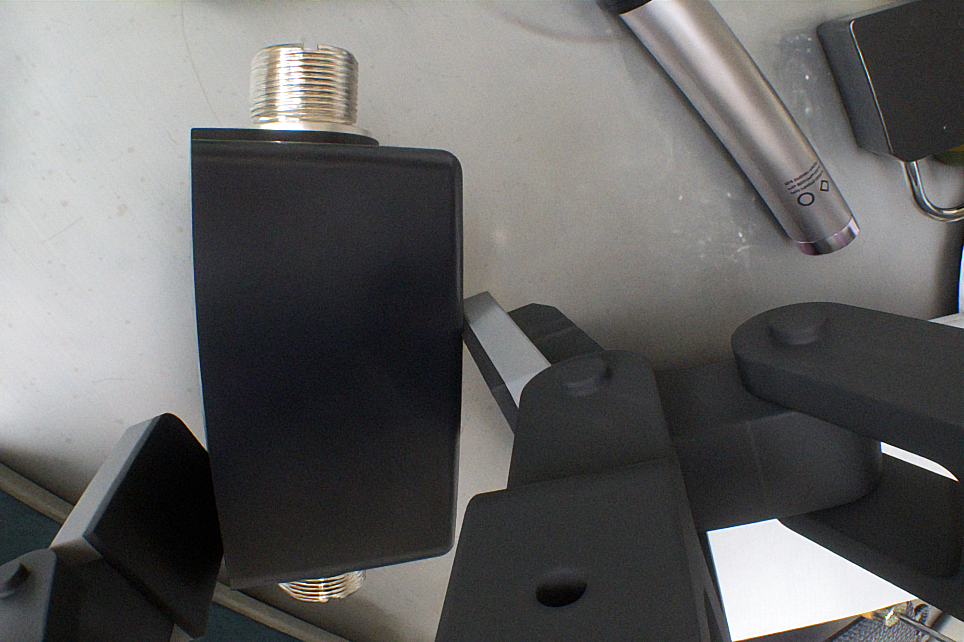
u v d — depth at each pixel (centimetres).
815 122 20.0
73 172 12.2
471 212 16.0
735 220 19.4
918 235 23.7
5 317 12.3
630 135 17.2
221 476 7.3
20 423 12.9
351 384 7.7
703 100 16.4
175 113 12.7
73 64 11.6
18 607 5.1
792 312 5.3
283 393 7.4
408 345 7.9
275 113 8.5
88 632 5.7
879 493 5.4
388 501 8.3
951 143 18.5
